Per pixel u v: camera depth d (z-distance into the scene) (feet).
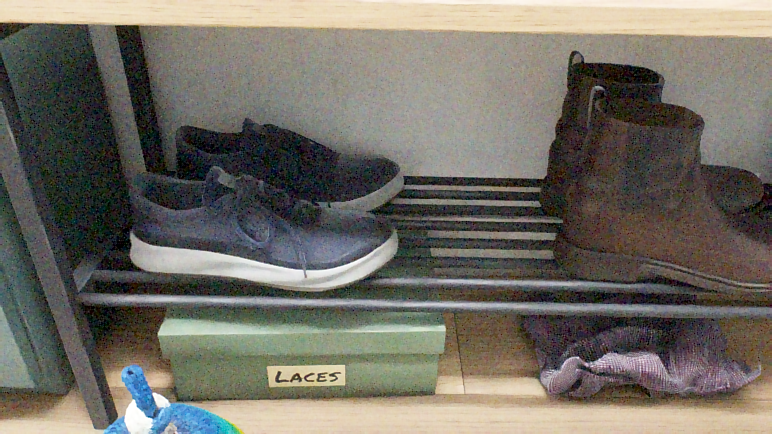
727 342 2.392
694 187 1.790
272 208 1.856
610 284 1.943
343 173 2.218
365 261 1.865
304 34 2.342
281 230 1.844
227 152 2.344
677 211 1.818
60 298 1.788
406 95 2.471
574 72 2.040
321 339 2.073
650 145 1.692
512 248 2.144
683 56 2.374
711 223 1.835
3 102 1.469
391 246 1.916
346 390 2.234
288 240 1.841
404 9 1.328
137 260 1.933
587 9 1.324
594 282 1.947
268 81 2.445
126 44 2.238
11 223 1.829
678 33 1.350
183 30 2.338
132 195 1.831
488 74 2.421
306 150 2.205
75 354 1.911
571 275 2.901
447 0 1.320
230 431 1.739
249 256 1.873
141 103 2.362
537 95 2.466
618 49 2.362
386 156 2.621
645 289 1.942
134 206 1.843
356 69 2.415
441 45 2.360
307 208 1.929
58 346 2.111
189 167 2.178
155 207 1.818
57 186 2.083
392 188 2.257
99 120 2.380
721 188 2.205
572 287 1.941
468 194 2.432
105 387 2.049
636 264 1.899
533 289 1.945
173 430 1.615
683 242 1.861
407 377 2.211
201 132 2.274
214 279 1.938
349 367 2.170
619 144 1.709
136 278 1.938
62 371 2.203
